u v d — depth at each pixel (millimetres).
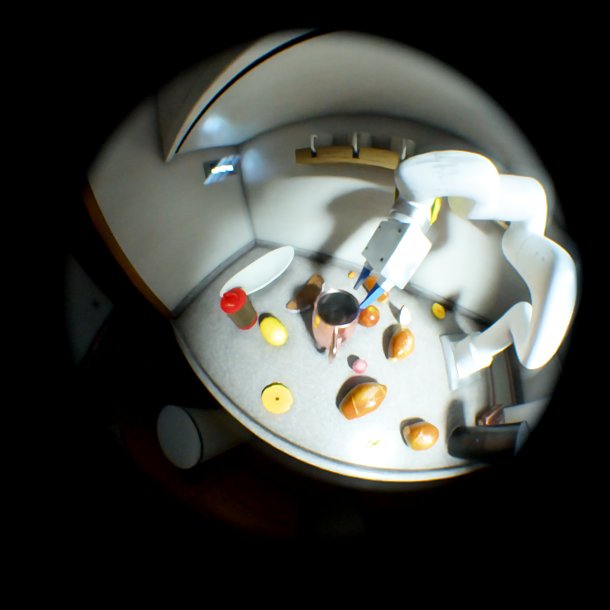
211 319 384
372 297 213
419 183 107
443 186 86
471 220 187
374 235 247
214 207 403
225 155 300
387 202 319
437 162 74
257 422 192
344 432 186
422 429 126
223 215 464
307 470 414
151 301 252
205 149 213
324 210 436
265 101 86
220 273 555
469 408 124
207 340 330
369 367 296
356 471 99
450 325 347
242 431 513
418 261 162
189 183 248
